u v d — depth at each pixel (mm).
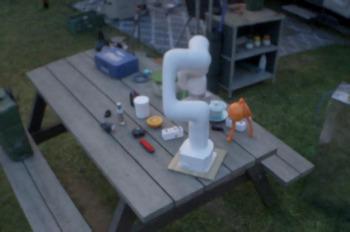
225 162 1517
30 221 1657
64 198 1758
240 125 1636
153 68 2042
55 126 2221
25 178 1842
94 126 1654
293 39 4250
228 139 1586
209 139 1476
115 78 1957
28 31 4451
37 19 4802
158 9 3469
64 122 1681
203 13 3242
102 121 1605
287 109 3122
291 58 3848
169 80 1234
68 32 4284
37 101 2049
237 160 1529
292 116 3038
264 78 3264
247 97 3213
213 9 2716
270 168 1951
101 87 1891
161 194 1387
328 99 3272
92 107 1760
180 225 2237
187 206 1842
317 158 2104
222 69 3035
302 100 3183
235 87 3114
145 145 1539
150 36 3850
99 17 4246
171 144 1579
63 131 2291
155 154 1533
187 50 1213
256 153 1565
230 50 2818
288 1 5475
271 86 3353
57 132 2264
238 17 2723
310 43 4216
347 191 2146
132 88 1884
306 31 4514
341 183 2131
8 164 1913
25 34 4366
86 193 2378
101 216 2258
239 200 2362
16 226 2181
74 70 2034
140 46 3900
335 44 4252
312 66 3757
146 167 1480
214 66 2963
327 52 4060
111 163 1490
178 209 1809
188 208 1861
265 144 1609
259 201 2351
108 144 1569
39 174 1863
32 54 3852
